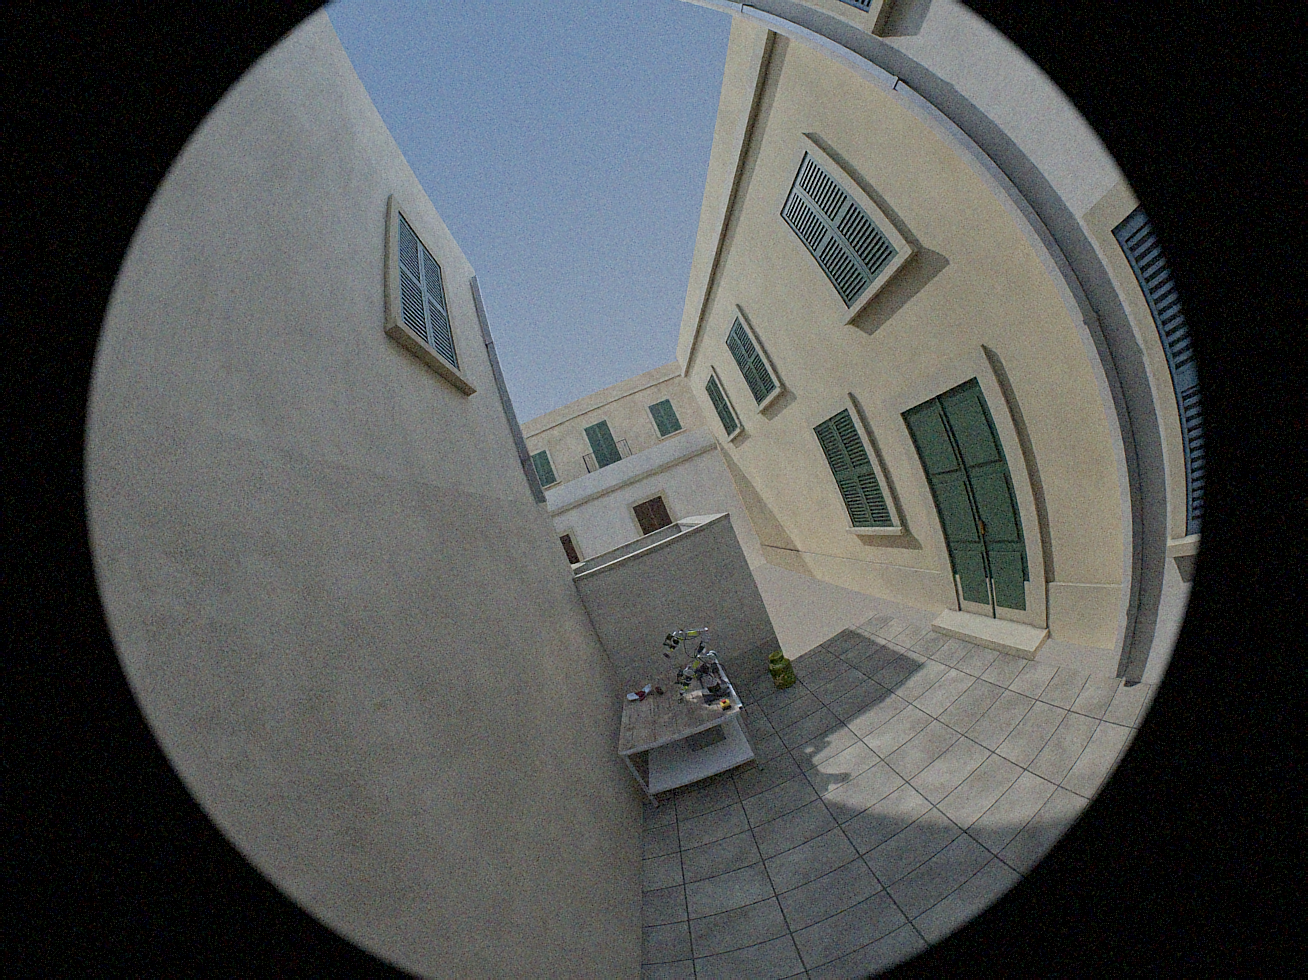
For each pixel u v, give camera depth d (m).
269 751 0.275
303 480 0.852
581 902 0.745
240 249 0.505
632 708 2.948
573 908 0.674
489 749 1.154
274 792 0.197
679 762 2.478
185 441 0.344
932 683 2.028
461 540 1.930
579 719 2.230
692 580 4.068
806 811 1.497
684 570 4.085
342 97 0.908
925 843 0.657
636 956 0.497
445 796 0.741
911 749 1.511
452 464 2.205
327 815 0.292
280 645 0.512
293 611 0.618
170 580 0.211
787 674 3.355
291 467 0.804
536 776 1.317
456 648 1.383
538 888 0.671
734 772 2.303
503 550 2.496
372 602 0.998
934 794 0.981
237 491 0.535
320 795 0.325
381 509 1.284
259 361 0.690
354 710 0.651
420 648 1.140
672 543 4.131
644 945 0.612
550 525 4.169
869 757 1.706
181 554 0.273
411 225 2.355
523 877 0.677
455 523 1.941
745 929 0.617
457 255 4.063
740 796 1.958
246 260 0.555
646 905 1.001
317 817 0.258
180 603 0.223
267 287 0.710
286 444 0.799
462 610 1.600
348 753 0.521
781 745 2.413
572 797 1.453
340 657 0.720
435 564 1.550
